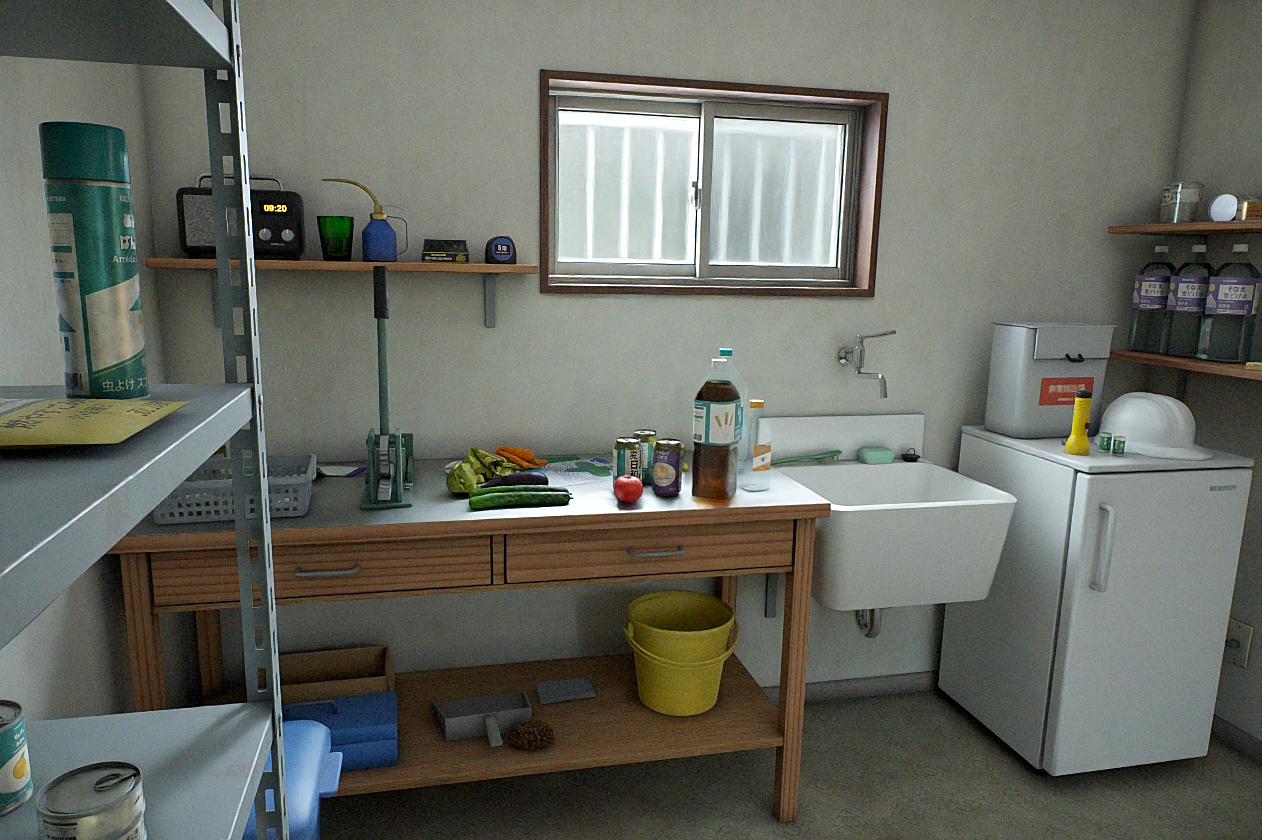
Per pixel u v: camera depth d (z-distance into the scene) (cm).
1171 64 250.1
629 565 184.9
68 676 147.0
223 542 161.9
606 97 228.3
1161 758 224.9
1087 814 211.3
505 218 216.4
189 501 165.0
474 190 213.5
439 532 170.7
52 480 50.3
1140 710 220.2
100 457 56.1
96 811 68.1
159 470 57.0
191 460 64.7
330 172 205.4
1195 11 248.6
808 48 225.5
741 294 232.8
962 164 241.3
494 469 203.7
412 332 216.6
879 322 244.8
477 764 188.8
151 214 198.0
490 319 219.4
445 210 212.9
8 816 76.0
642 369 231.8
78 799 69.9
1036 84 241.8
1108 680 216.0
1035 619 222.7
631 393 232.4
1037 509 221.0
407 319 215.7
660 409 235.1
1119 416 222.6
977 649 246.8
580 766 191.4
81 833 67.9
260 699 96.8
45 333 141.4
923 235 242.8
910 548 206.8
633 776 223.3
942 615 268.4
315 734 140.4
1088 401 212.3
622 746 196.9
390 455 195.1
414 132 207.9
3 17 66.4
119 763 74.6
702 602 226.5
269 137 201.1
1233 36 237.3
